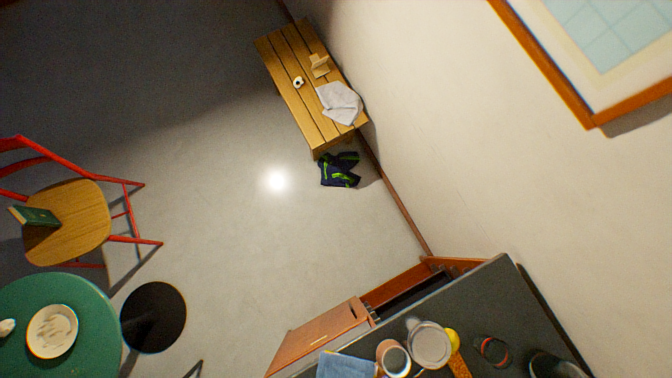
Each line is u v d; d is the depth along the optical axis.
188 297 1.810
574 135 0.585
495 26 0.631
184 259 1.856
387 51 1.101
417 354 0.757
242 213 1.913
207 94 2.089
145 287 1.804
